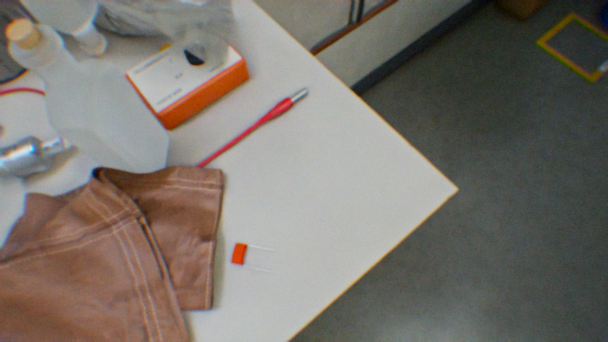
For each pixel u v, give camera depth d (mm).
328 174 270
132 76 283
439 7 1245
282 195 265
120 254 236
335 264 243
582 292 1039
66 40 339
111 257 235
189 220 249
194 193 265
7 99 313
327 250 247
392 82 1373
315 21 839
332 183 267
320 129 287
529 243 1104
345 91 301
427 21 1267
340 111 293
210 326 230
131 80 283
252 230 255
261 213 260
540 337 996
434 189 262
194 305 226
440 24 1354
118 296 224
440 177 266
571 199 1156
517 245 1104
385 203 259
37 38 156
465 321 1022
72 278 222
